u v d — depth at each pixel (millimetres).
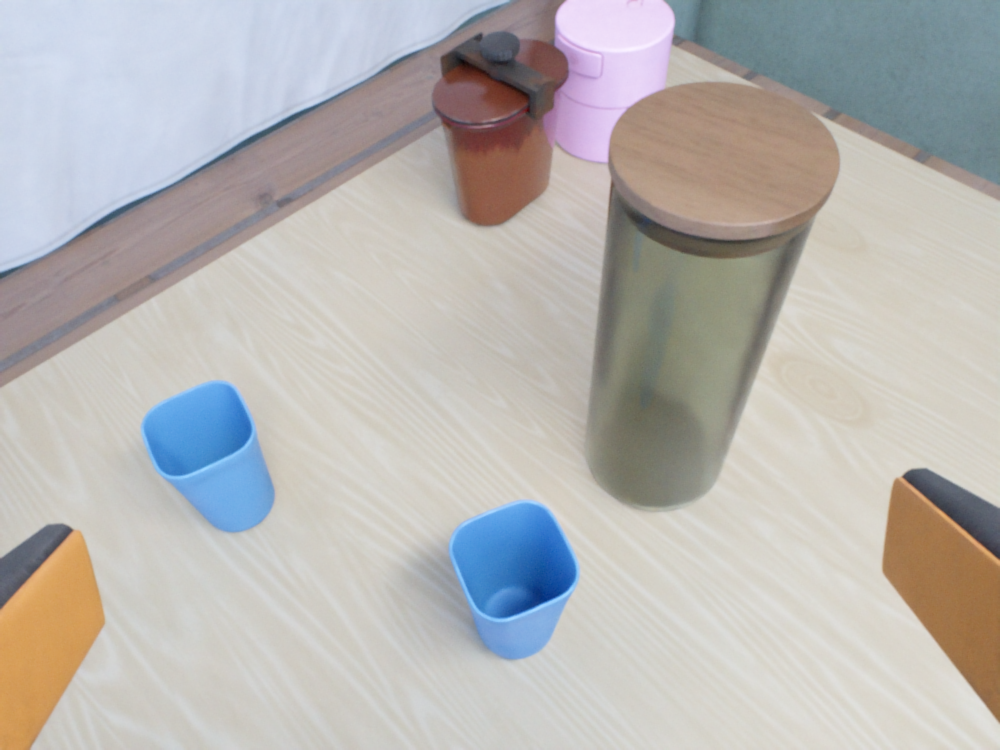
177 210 792
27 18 648
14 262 751
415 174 806
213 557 569
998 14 1236
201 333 693
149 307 714
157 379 666
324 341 682
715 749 482
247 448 506
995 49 1267
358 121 865
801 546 556
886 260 711
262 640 533
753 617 528
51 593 88
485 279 717
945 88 1355
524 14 977
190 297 719
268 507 577
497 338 677
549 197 778
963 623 83
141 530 584
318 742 494
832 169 372
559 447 611
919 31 1331
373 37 887
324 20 831
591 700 502
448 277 721
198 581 559
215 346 684
